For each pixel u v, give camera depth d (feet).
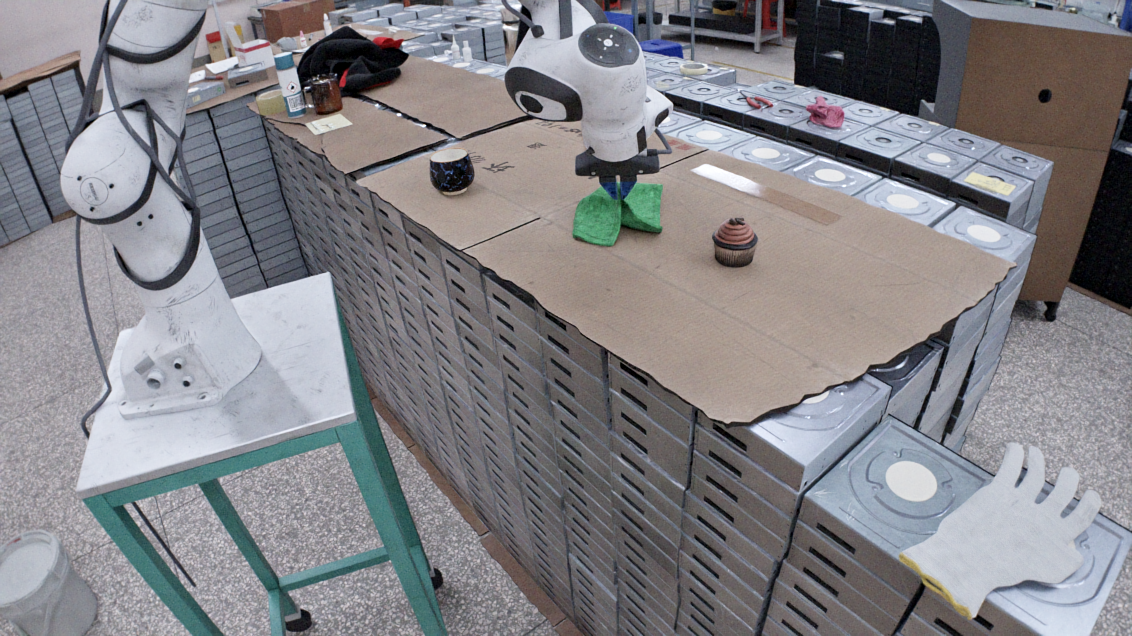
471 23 11.319
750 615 2.626
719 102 5.955
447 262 3.779
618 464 3.053
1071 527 1.625
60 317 9.507
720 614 2.835
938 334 2.483
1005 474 1.824
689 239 3.234
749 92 6.168
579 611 4.602
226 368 2.749
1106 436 5.724
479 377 4.202
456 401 4.782
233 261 7.674
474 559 5.478
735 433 2.254
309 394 2.714
